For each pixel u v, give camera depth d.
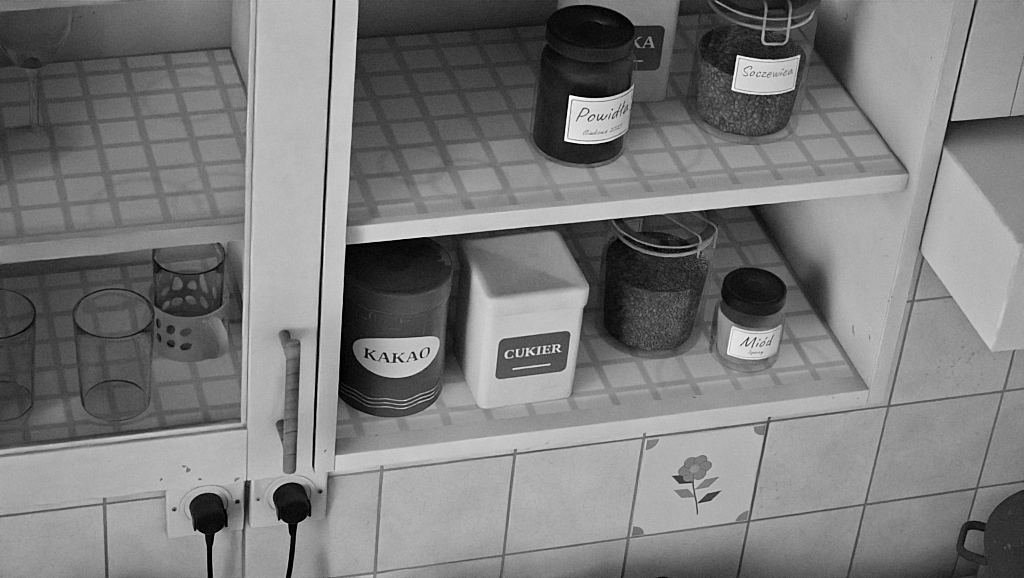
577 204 1.916
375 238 1.877
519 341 2.016
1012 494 2.760
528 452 2.490
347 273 1.975
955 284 1.980
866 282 2.109
